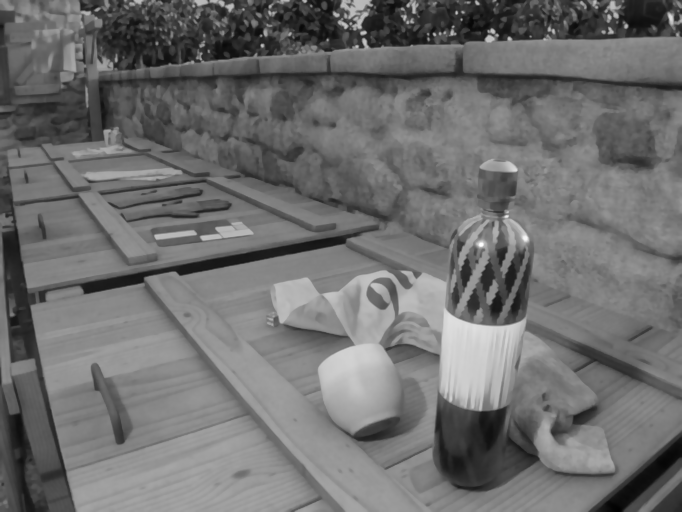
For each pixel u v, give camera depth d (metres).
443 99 1.269
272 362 0.703
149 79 3.333
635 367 0.653
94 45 4.214
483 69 1.083
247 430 0.562
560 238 1.037
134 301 0.884
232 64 2.113
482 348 0.416
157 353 0.718
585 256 0.992
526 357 0.633
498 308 0.405
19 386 0.719
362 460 0.493
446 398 0.450
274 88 1.957
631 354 0.680
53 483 0.781
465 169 1.218
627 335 0.772
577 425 0.560
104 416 0.574
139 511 0.442
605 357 0.689
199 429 0.564
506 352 0.419
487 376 0.423
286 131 1.905
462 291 0.414
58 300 0.880
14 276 1.459
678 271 0.846
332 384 0.535
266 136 2.037
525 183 1.094
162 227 1.316
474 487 0.479
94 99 4.471
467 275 0.407
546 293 0.933
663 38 0.767
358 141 1.538
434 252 1.153
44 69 4.518
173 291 0.884
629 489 0.835
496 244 0.393
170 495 0.463
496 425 0.441
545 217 1.076
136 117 3.874
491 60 1.060
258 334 0.780
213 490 0.473
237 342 0.717
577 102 0.958
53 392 0.616
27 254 1.113
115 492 0.462
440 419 0.463
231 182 1.794
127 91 3.901
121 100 4.254
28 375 0.723
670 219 0.838
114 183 1.886
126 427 0.557
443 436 0.461
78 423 0.559
